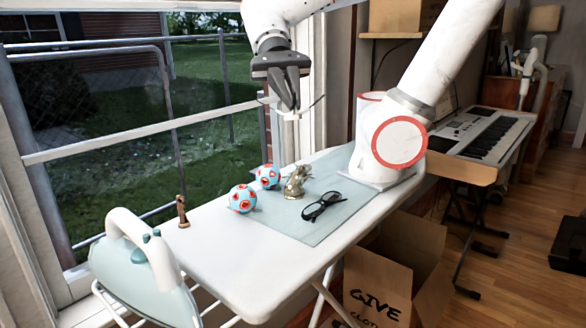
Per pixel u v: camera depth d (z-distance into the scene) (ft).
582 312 5.054
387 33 4.002
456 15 2.045
